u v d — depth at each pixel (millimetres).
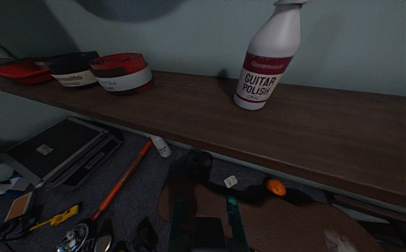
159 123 124
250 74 107
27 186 465
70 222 379
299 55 156
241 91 127
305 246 261
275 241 268
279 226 287
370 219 497
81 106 154
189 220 302
